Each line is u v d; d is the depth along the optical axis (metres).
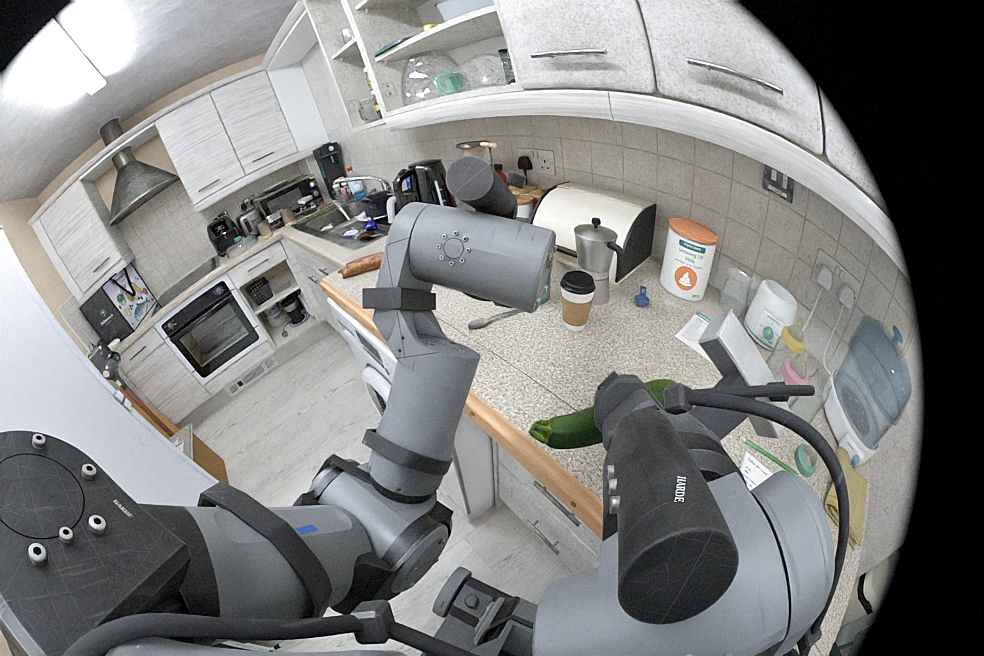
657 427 0.100
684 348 0.453
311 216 1.752
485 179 0.174
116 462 0.634
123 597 0.065
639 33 0.140
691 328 0.475
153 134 1.165
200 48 0.714
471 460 0.901
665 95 0.208
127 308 1.514
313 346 2.401
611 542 0.110
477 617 0.835
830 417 0.206
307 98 1.451
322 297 1.887
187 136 1.207
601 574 0.097
